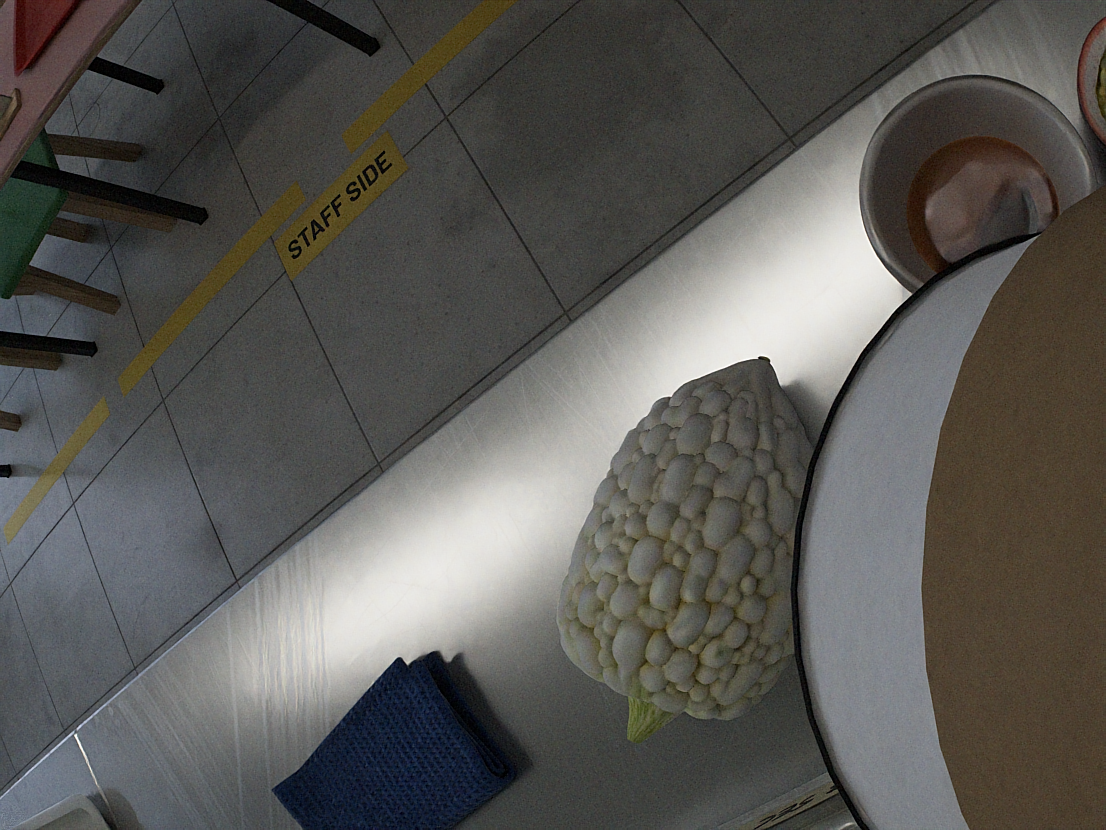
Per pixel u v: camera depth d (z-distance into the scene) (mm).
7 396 2030
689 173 1266
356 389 1509
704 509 272
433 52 1469
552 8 1373
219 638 458
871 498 64
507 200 1394
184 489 1695
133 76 1713
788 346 334
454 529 395
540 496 377
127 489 1778
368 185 1515
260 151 1639
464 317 1420
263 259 1619
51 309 1943
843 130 327
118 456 1795
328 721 424
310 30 1601
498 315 1394
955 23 1102
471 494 391
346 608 420
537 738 374
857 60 1163
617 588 274
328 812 404
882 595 60
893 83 318
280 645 438
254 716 446
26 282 1600
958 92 258
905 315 78
